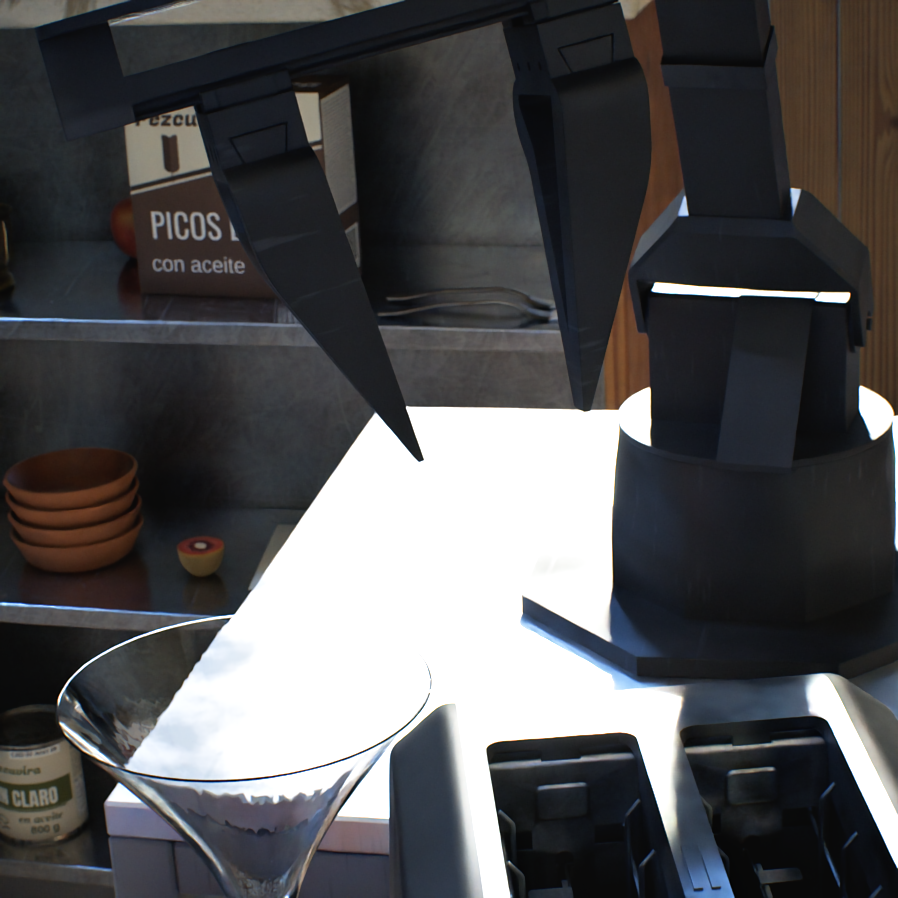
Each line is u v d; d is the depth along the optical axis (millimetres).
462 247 2292
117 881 875
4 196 2410
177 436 2460
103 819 2435
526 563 1065
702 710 601
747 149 910
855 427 978
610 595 1002
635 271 970
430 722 609
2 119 2380
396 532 1109
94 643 2578
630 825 578
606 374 2006
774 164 911
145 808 861
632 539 995
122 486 2305
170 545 2373
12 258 2237
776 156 913
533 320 2040
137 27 2308
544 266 2209
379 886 853
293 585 1054
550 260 513
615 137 476
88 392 2468
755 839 611
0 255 2211
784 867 608
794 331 955
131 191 2154
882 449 971
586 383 504
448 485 1166
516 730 595
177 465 2472
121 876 874
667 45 885
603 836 608
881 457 970
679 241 948
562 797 595
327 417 2409
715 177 925
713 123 906
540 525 1108
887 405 1003
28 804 2372
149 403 2454
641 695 612
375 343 486
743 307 966
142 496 2496
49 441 2501
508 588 1038
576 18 476
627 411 1013
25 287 2238
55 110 2362
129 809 863
